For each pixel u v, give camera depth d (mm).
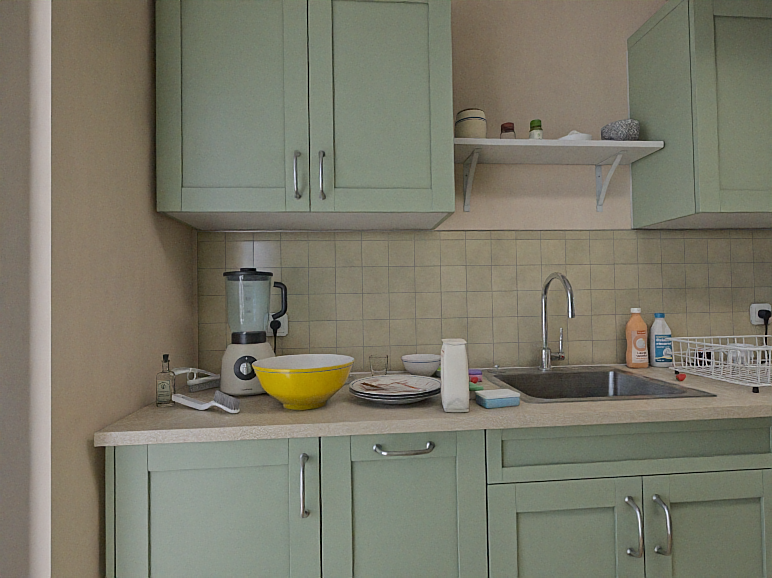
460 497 998
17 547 784
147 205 1187
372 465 990
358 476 987
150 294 1197
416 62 1276
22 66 805
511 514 1008
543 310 1543
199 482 956
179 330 1394
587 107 1662
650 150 1499
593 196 1655
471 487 1001
